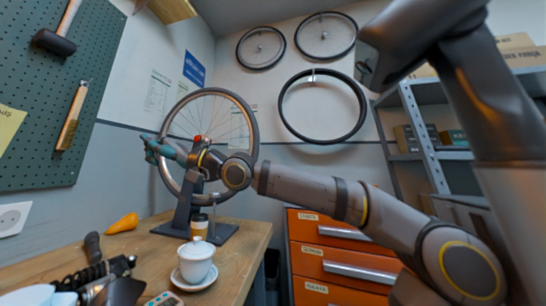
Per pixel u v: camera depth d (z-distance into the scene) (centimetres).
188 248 45.9
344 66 150.5
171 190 88.2
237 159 32.6
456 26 18.2
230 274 48.8
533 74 79.5
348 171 124.4
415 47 17.2
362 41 19.5
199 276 42.8
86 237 61.3
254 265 55.5
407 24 16.7
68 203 64.8
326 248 80.7
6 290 40.8
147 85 106.1
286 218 91.7
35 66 58.6
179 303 35.5
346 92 142.8
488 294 20.4
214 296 40.6
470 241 22.5
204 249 45.9
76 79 69.4
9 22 54.2
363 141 127.4
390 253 73.3
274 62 169.1
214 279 43.5
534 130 14.1
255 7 174.4
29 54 57.6
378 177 117.6
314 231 84.3
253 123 85.4
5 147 50.7
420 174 111.0
